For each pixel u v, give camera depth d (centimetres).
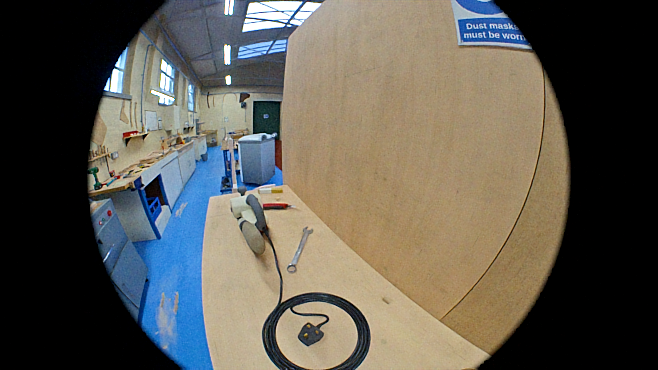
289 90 86.0
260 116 932.2
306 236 59.2
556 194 7.6
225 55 323.9
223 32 308.7
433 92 24.9
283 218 70.7
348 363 18.1
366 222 47.5
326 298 35.0
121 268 39.5
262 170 295.7
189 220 177.6
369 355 20.0
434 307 27.1
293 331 25.5
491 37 10.9
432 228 29.4
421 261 31.7
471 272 20.8
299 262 47.5
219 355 14.8
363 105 41.7
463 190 23.2
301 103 74.1
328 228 66.4
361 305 33.4
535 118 9.7
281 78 880.3
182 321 56.7
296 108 79.8
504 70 11.8
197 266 113.6
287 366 16.6
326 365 18.0
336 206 60.3
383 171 39.8
